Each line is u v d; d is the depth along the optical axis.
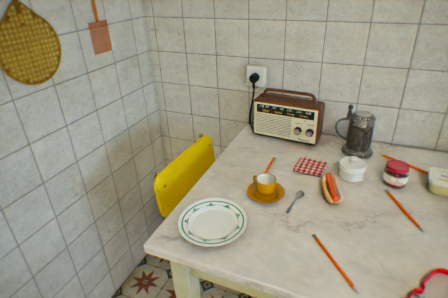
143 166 1.628
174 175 1.104
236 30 1.316
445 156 1.166
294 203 0.958
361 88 1.229
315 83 1.288
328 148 1.241
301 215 0.911
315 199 0.971
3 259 1.016
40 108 1.051
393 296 0.681
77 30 1.135
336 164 1.139
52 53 1.050
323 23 1.178
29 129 1.027
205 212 0.926
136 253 1.693
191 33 1.399
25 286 1.105
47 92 1.065
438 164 1.121
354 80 1.226
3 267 1.020
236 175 1.096
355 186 1.023
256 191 1.006
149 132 1.629
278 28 1.248
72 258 1.284
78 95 1.184
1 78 0.923
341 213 0.913
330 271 0.741
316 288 0.703
